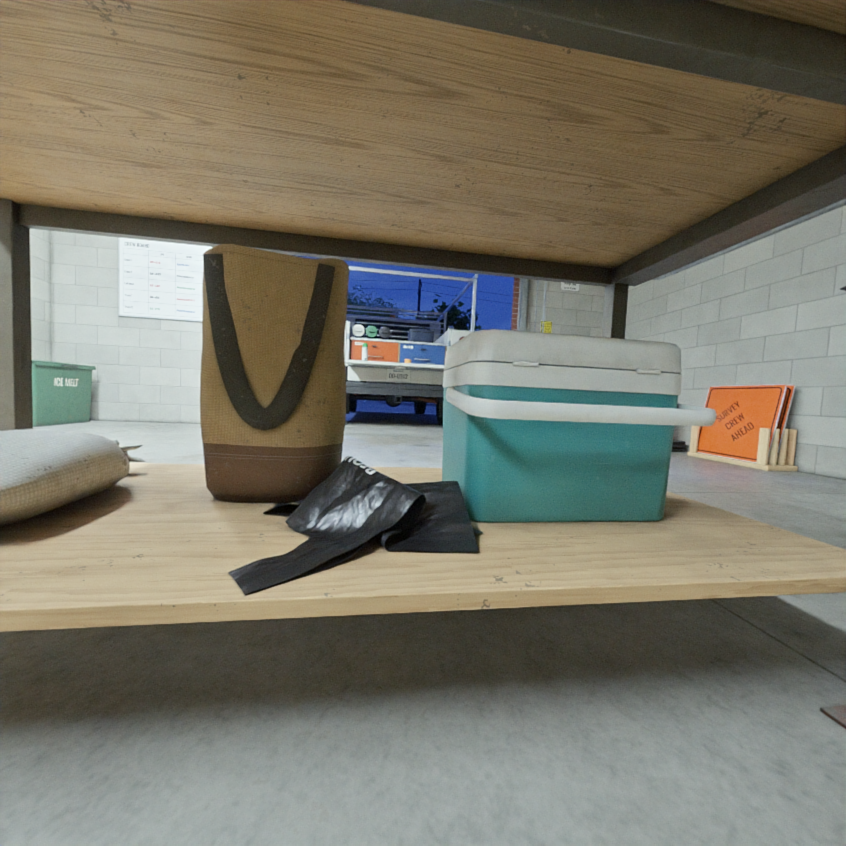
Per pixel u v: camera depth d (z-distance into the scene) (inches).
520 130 20.16
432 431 170.79
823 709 19.33
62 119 20.92
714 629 26.27
